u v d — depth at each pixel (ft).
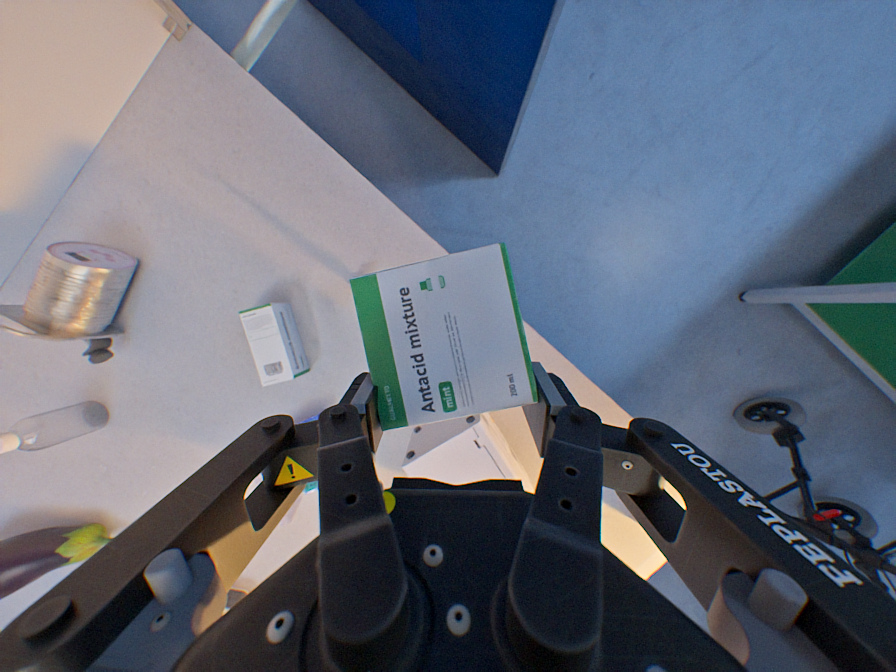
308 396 1.939
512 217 4.206
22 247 1.900
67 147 1.742
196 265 1.886
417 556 0.180
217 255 1.873
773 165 3.987
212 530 0.217
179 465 2.031
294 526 2.038
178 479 2.042
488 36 2.319
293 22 4.083
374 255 1.828
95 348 1.800
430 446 1.517
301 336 1.901
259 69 4.164
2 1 1.283
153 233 1.878
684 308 4.223
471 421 1.489
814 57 3.841
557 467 0.217
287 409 1.955
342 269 1.846
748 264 4.125
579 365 4.372
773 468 4.393
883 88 3.842
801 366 4.230
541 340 1.833
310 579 0.170
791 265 4.102
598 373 4.371
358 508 0.189
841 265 4.073
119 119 1.817
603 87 3.986
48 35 1.429
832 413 4.275
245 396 1.959
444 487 0.231
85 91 1.644
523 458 1.914
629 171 4.075
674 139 4.010
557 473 0.212
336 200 1.805
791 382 4.258
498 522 0.199
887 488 4.346
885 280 3.361
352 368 1.907
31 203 1.789
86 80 1.620
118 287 1.772
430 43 2.886
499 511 0.207
